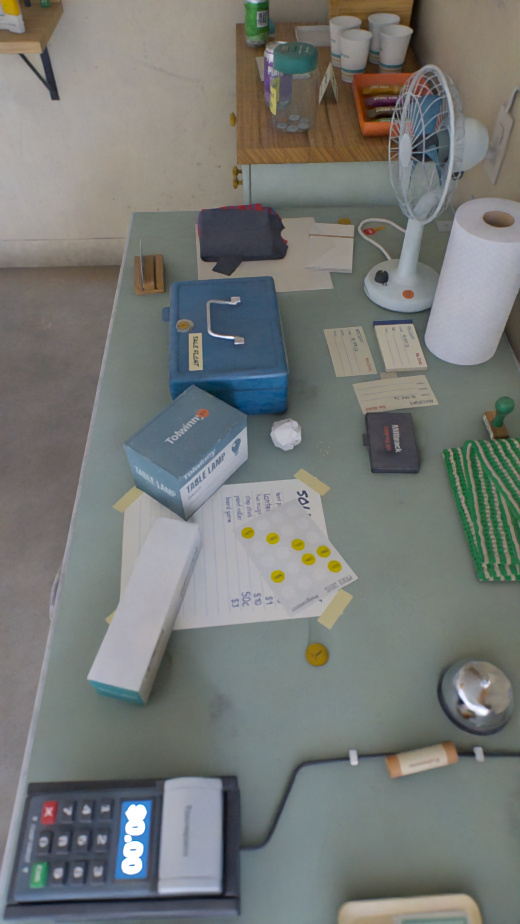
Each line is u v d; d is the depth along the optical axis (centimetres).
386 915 57.9
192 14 189.0
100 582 80.2
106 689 68.8
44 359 220.3
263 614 77.1
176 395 93.1
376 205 145.7
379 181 141.2
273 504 87.5
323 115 143.7
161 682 72.0
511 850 61.3
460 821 62.9
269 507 87.2
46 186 229.5
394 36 148.9
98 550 83.2
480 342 101.2
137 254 126.8
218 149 220.6
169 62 198.9
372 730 68.5
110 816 55.5
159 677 72.4
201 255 123.5
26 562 168.9
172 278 121.5
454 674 68.5
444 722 68.9
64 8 187.1
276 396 95.0
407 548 82.9
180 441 81.8
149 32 192.4
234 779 59.8
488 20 118.1
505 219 92.4
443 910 58.1
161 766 66.4
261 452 93.6
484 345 102.0
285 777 65.6
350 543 83.4
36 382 213.0
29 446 194.9
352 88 150.5
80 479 91.2
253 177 139.7
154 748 67.6
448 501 87.6
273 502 87.7
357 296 117.3
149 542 78.0
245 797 64.5
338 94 150.9
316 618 76.8
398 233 130.6
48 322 233.2
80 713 70.0
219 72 201.5
